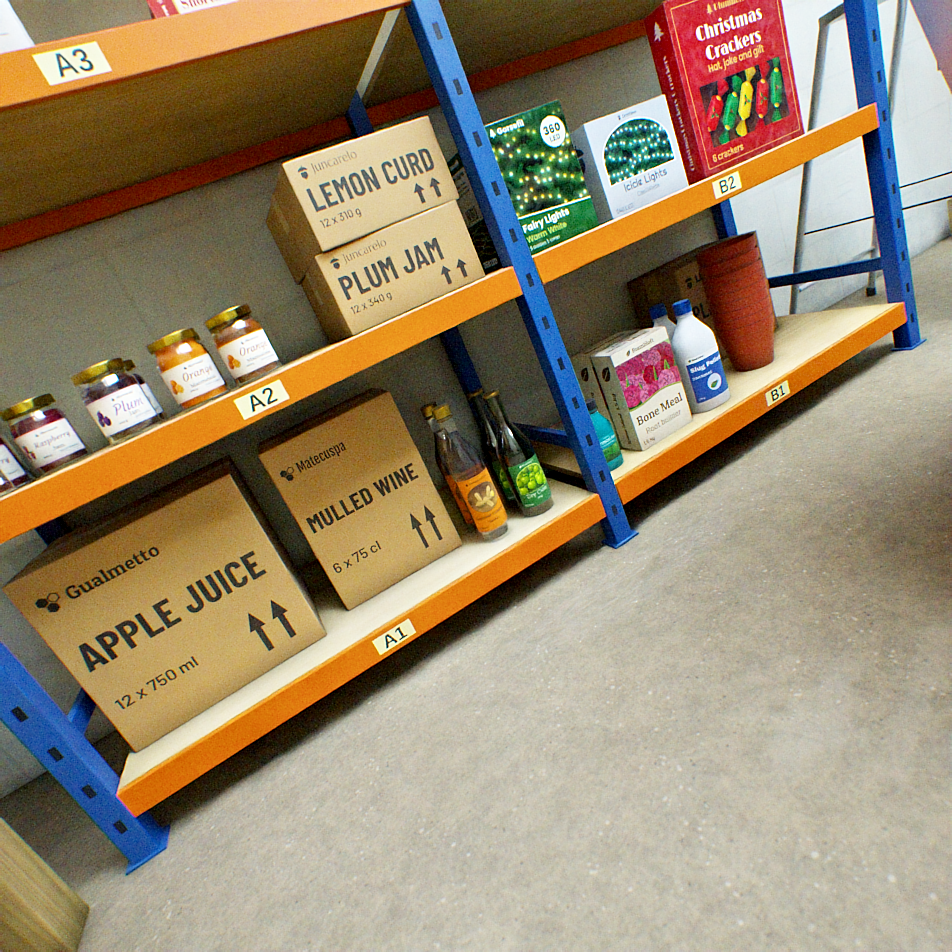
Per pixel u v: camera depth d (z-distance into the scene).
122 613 0.866
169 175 1.133
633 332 1.216
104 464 0.754
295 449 0.971
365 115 1.234
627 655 0.839
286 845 0.771
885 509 0.896
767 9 1.126
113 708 0.880
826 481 1.030
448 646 1.045
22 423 0.826
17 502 0.723
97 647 0.859
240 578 0.930
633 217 1.018
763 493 1.079
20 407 0.820
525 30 1.210
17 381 1.102
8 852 0.735
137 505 1.005
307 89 1.030
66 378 1.132
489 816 0.685
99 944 0.753
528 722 0.798
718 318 1.320
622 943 0.512
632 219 1.018
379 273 0.898
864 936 0.453
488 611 1.097
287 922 0.666
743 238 1.305
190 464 1.247
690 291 1.418
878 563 0.800
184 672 0.916
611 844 0.595
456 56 0.851
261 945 0.654
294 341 1.292
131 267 1.145
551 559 1.179
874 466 1.012
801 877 0.503
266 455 0.956
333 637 0.991
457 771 0.769
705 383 1.206
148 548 0.867
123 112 0.842
